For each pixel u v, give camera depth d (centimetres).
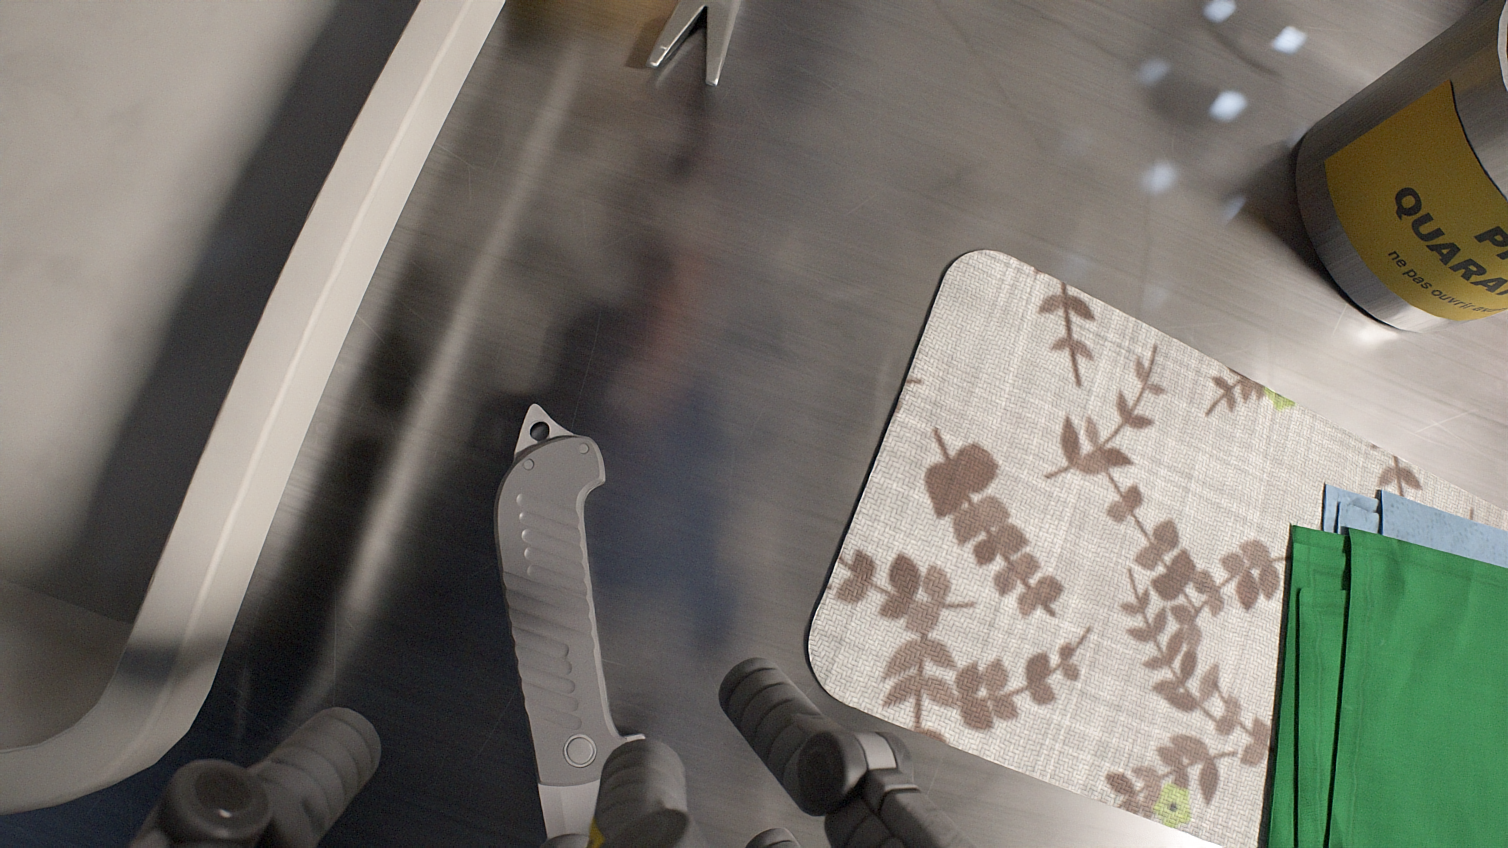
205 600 17.7
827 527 25.9
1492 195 23.5
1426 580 27.1
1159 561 26.8
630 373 26.2
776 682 17.3
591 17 28.9
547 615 23.4
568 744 22.7
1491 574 27.6
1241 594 26.9
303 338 19.3
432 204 26.6
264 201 25.5
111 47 26.0
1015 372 27.6
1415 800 25.1
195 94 26.0
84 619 21.9
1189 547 27.0
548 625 23.4
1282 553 27.5
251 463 18.5
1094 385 27.9
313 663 23.0
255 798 10.9
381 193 20.7
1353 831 24.7
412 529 24.3
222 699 22.4
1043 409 27.5
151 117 25.7
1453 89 23.9
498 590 24.2
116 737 16.6
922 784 24.4
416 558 24.1
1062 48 31.2
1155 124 31.0
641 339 26.5
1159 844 24.8
